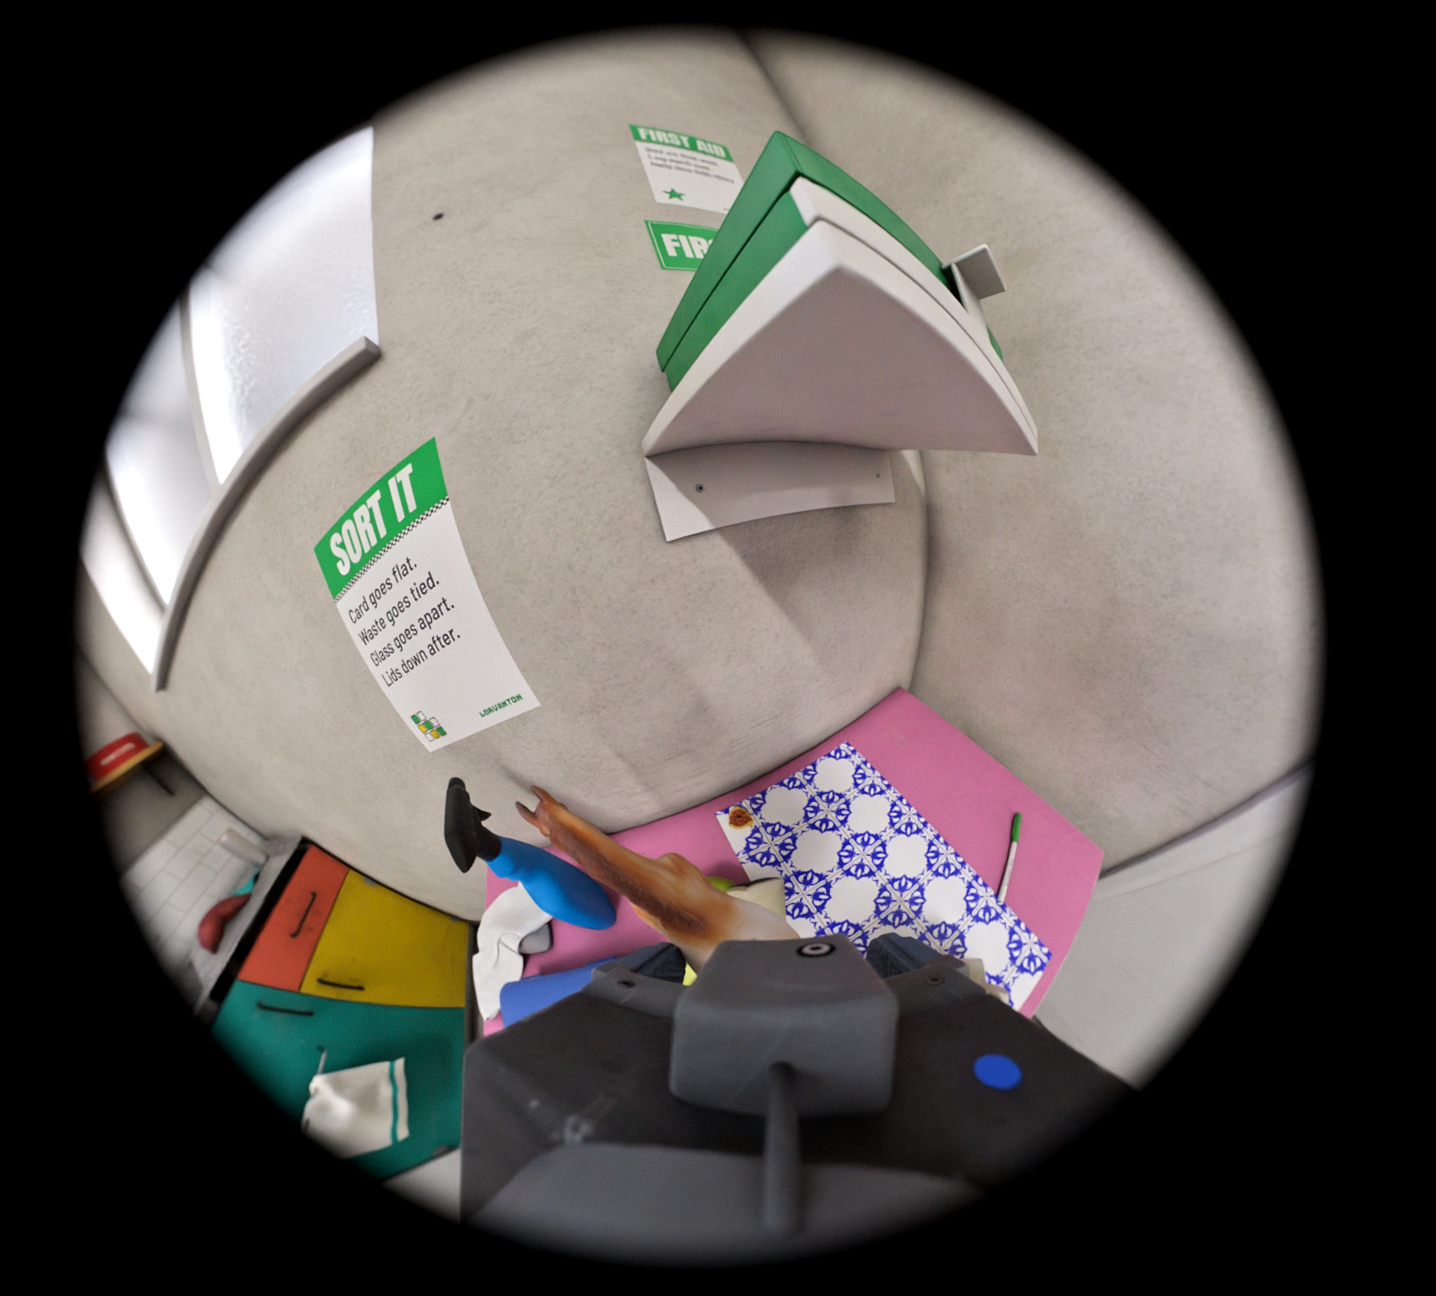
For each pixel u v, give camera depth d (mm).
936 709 454
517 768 275
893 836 255
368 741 169
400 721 189
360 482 83
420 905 329
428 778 228
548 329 99
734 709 344
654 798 371
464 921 455
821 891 230
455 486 142
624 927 227
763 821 353
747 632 304
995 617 268
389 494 108
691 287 58
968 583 307
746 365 56
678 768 358
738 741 373
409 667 178
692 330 85
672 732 327
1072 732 128
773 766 434
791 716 391
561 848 78
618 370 147
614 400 162
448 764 235
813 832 313
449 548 162
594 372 141
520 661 231
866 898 196
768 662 331
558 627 234
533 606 217
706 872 299
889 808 295
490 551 182
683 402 92
